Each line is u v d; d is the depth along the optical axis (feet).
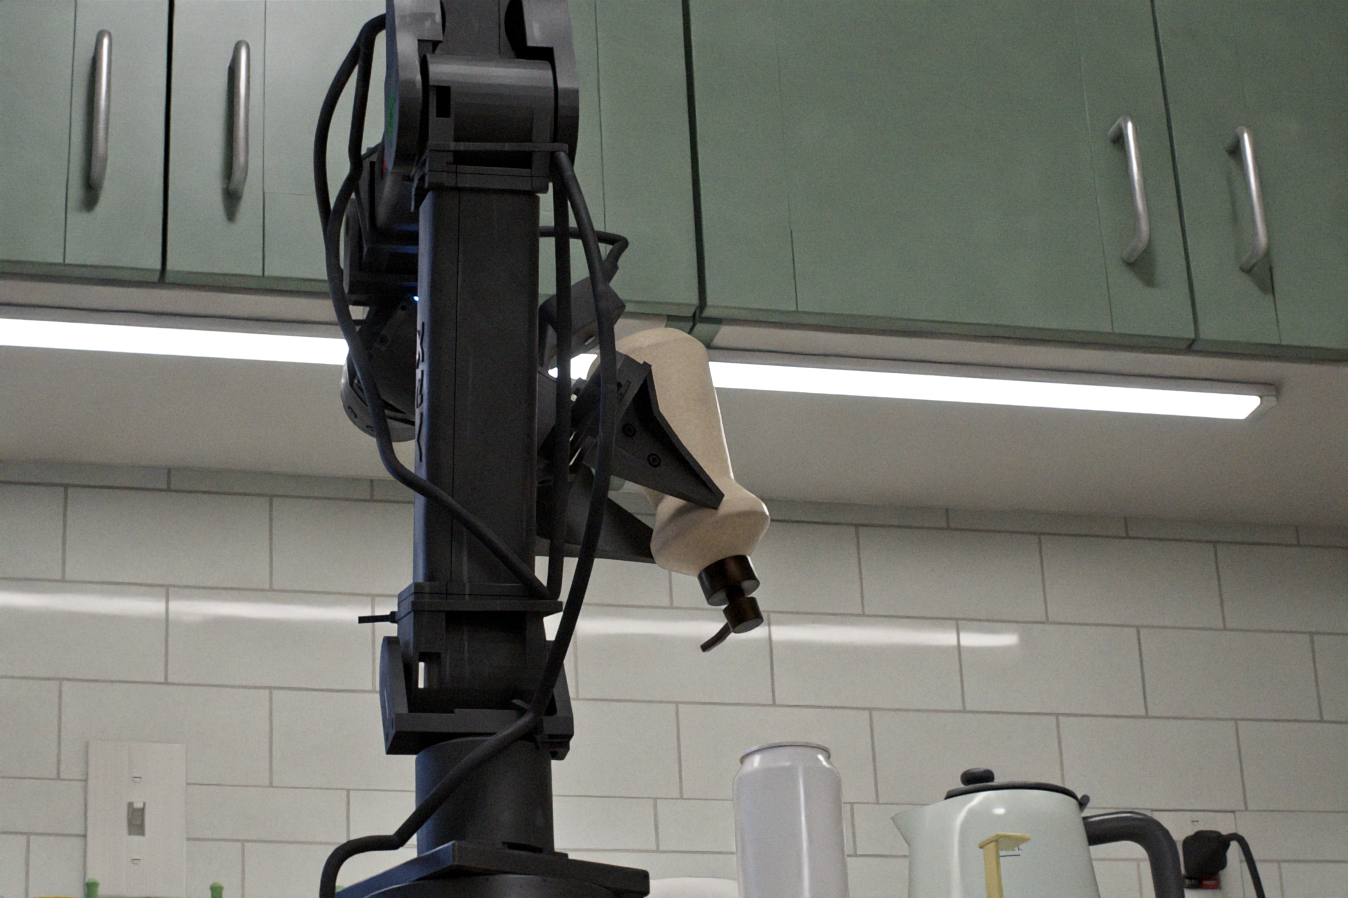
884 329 6.748
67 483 7.177
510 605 4.466
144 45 6.499
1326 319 6.961
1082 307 6.810
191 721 7.020
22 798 6.849
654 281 6.570
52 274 6.294
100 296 6.376
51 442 7.080
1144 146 7.028
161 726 6.997
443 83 4.590
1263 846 7.559
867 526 7.647
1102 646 7.673
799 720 7.392
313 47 6.605
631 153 6.684
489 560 4.508
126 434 7.056
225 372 6.761
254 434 7.090
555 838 7.122
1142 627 7.723
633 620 7.391
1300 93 7.213
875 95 6.910
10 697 6.936
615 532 5.546
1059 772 7.504
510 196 4.598
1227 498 7.751
